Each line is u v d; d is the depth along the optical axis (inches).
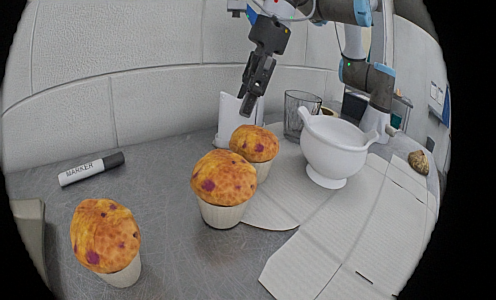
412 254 3.52
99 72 11.42
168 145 14.39
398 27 87.07
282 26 11.83
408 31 77.14
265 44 12.25
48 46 7.77
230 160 7.95
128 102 13.55
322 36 25.55
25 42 5.46
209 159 7.91
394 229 6.22
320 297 4.57
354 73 19.09
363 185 10.43
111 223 4.53
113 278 4.03
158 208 8.77
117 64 12.12
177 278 5.64
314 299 4.62
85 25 9.48
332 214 8.54
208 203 7.46
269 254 6.88
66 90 10.02
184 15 13.85
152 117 15.14
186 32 14.47
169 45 14.05
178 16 13.61
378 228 6.83
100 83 11.72
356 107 23.05
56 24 7.64
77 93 10.72
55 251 4.20
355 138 11.52
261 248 7.17
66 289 2.84
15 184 5.20
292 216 8.70
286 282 5.52
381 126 16.38
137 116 14.33
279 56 21.29
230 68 18.03
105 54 11.29
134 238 4.77
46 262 3.11
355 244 6.46
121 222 4.80
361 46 17.43
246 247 7.23
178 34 14.15
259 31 12.26
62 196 7.49
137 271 5.12
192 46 15.19
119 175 10.51
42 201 5.36
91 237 3.76
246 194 7.17
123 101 13.28
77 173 8.87
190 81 16.14
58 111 9.93
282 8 11.55
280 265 6.27
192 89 16.49
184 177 11.22
